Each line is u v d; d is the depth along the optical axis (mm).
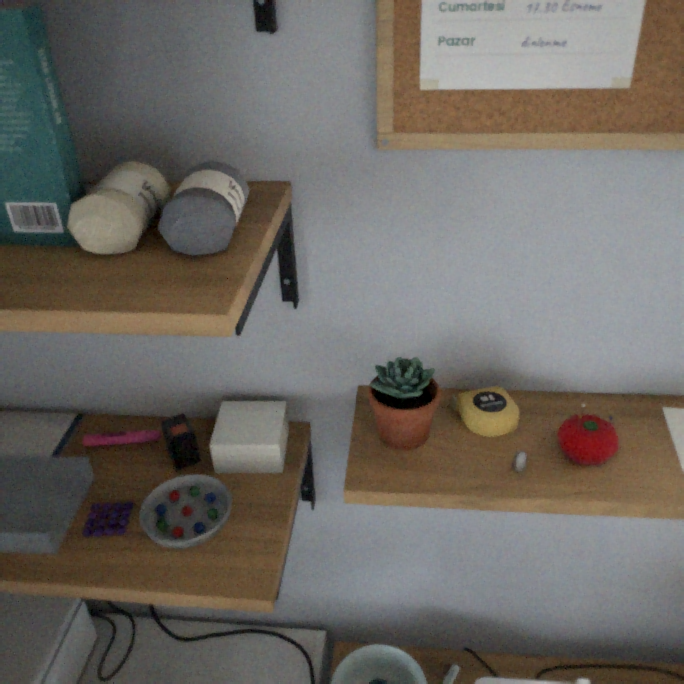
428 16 666
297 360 926
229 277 590
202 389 971
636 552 1060
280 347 917
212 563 778
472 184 767
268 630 1237
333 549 1130
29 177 622
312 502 1042
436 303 855
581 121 705
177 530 799
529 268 815
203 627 1247
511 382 909
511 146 722
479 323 864
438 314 863
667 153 725
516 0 650
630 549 1058
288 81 726
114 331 558
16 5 560
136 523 832
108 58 732
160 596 750
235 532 815
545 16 655
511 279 826
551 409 876
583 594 1127
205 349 932
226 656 1197
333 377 935
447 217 791
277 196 745
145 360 953
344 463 1021
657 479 765
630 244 785
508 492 758
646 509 738
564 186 757
